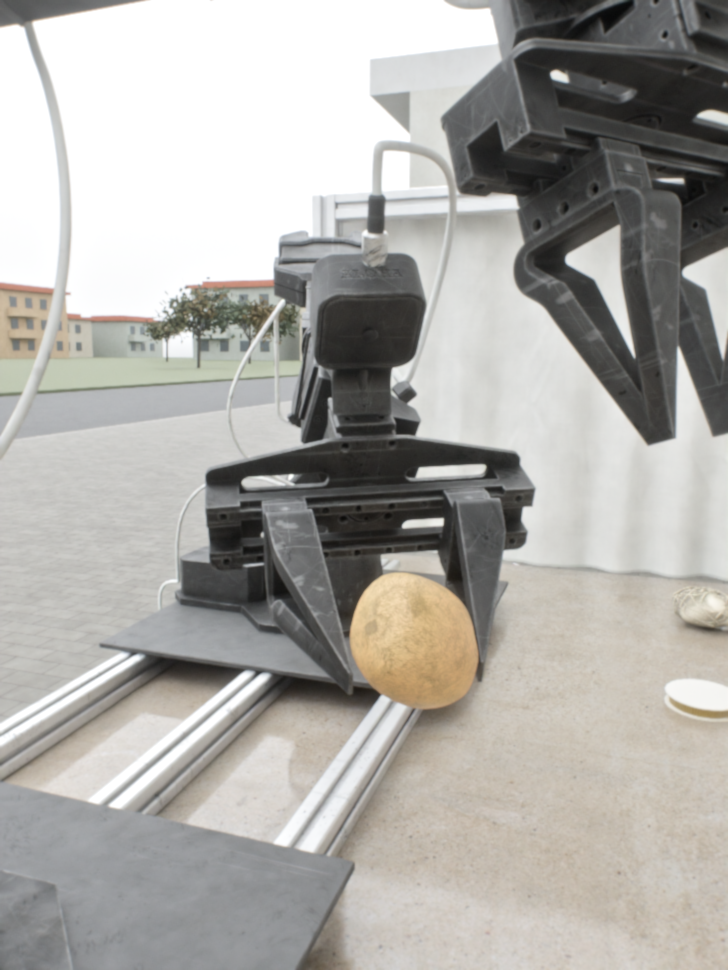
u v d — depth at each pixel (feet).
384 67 14.930
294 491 1.150
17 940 1.320
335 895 1.476
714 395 0.928
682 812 1.953
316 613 0.957
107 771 2.130
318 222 4.153
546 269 0.869
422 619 0.866
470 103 0.776
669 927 1.562
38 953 1.292
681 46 0.798
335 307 1.067
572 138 0.765
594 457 4.094
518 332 4.126
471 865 1.747
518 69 0.726
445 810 1.956
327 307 1.065
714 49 0.814
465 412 4.211
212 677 2.747
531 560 4.232
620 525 4.036
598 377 0.858
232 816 1.927
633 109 0.860
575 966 1.462
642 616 3.404
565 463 4.084
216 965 1.306
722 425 0.919
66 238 0.971
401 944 1.514
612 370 0.845
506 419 4.222
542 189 0.836
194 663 2.869
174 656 2.649
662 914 1.598
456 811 1.952
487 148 0.800
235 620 2.978
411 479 1.228
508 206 3.825
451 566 1.158
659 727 2.396
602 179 0.773
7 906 1.400
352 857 1.773
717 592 3.386
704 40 0.801
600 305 0.862
